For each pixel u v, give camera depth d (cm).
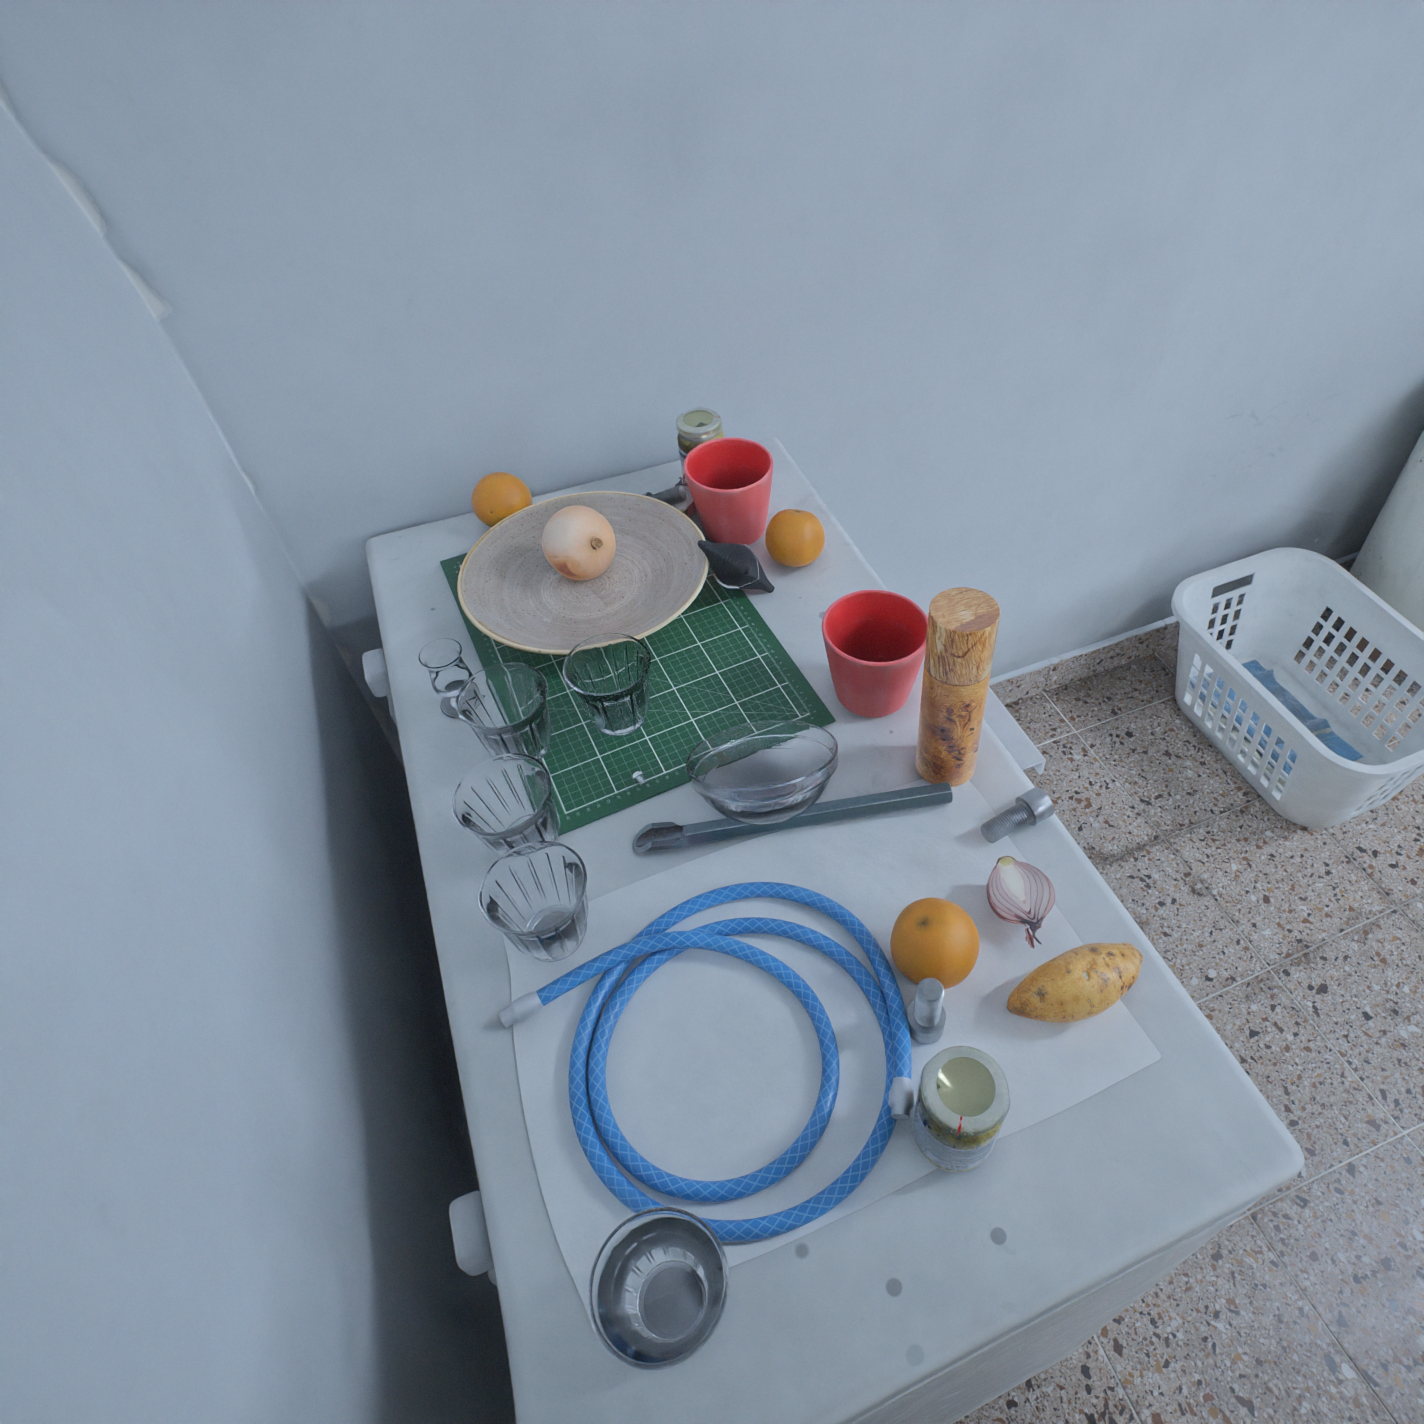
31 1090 42.7
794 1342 60.9
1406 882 178.0
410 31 90.8
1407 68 139.1
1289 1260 137.6
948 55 111.2
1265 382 172.6
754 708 97.2
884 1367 59.9
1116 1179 66.8
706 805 89.5
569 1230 65.6
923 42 109.1
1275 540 210.0
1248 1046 158.3
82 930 49.0
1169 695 211.2
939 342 138.5
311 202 96.7
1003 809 88.2
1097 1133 68.9
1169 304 150.8
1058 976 71.9
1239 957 169.1
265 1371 54.6
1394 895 176.2
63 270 80.6
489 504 113.8
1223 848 184.3
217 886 66.8
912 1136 69.1
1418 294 172.6
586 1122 69.2
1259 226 147.1
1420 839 184.2
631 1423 58.6
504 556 110.9
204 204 93.7
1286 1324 132.9
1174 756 199.7
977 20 109.8
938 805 88.6
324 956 84.9
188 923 60.5
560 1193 67.2
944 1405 90.5
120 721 60.5
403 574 113.6
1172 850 184.4
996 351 143.7
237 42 87.5
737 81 104.3
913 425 147.1
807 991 75.3
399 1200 82.9
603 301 115.3
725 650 103.1
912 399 143.6
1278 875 179.9
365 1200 75.0
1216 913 175.0
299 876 85.4
